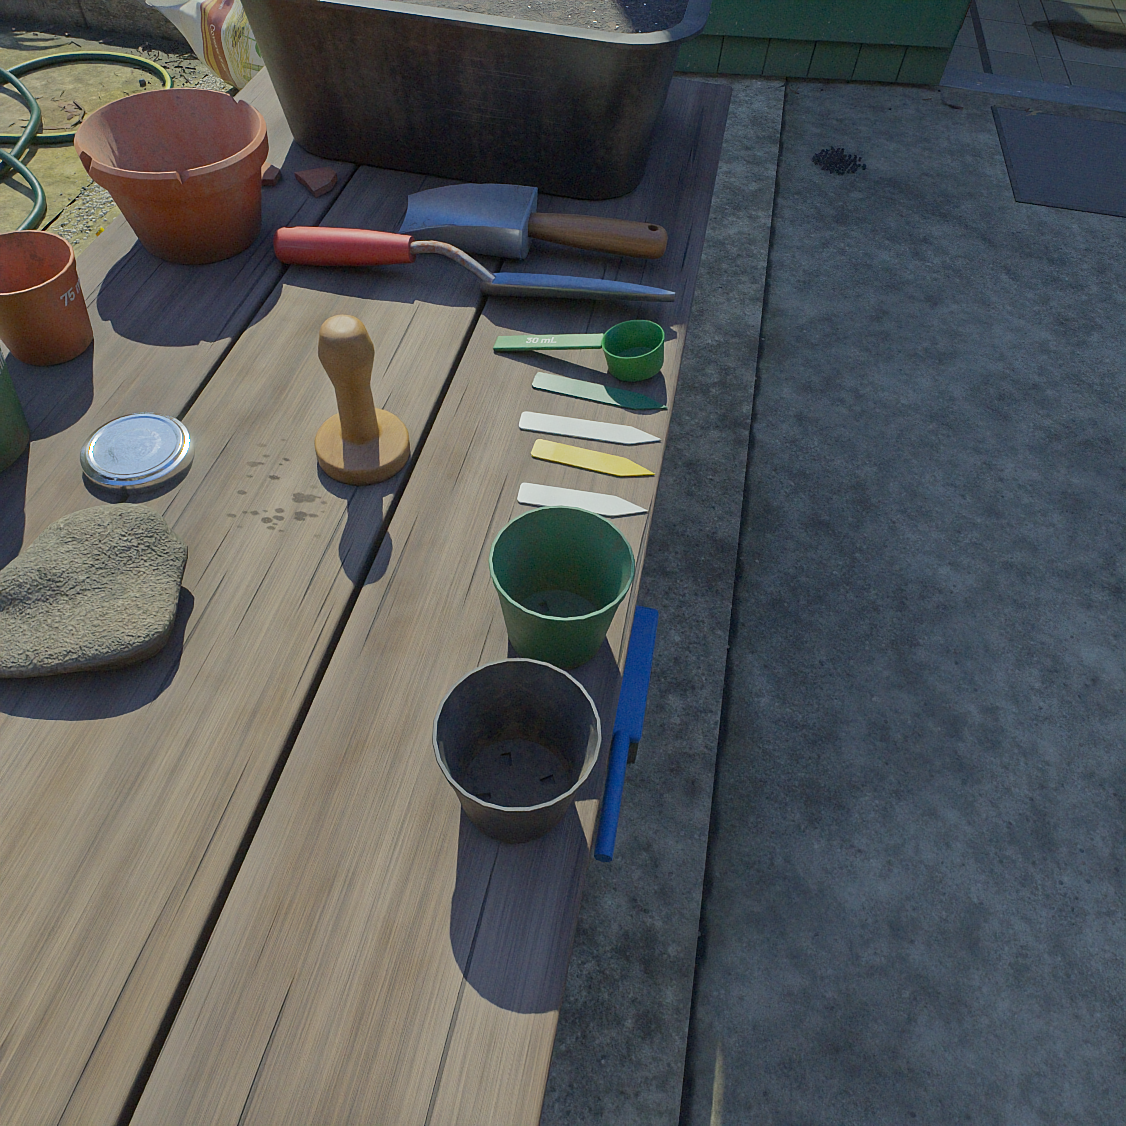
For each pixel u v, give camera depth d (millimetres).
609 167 763
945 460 1258
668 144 868
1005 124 1917
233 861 417
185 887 406
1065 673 1043
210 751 448
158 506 547
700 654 1033
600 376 646
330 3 671
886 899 867
